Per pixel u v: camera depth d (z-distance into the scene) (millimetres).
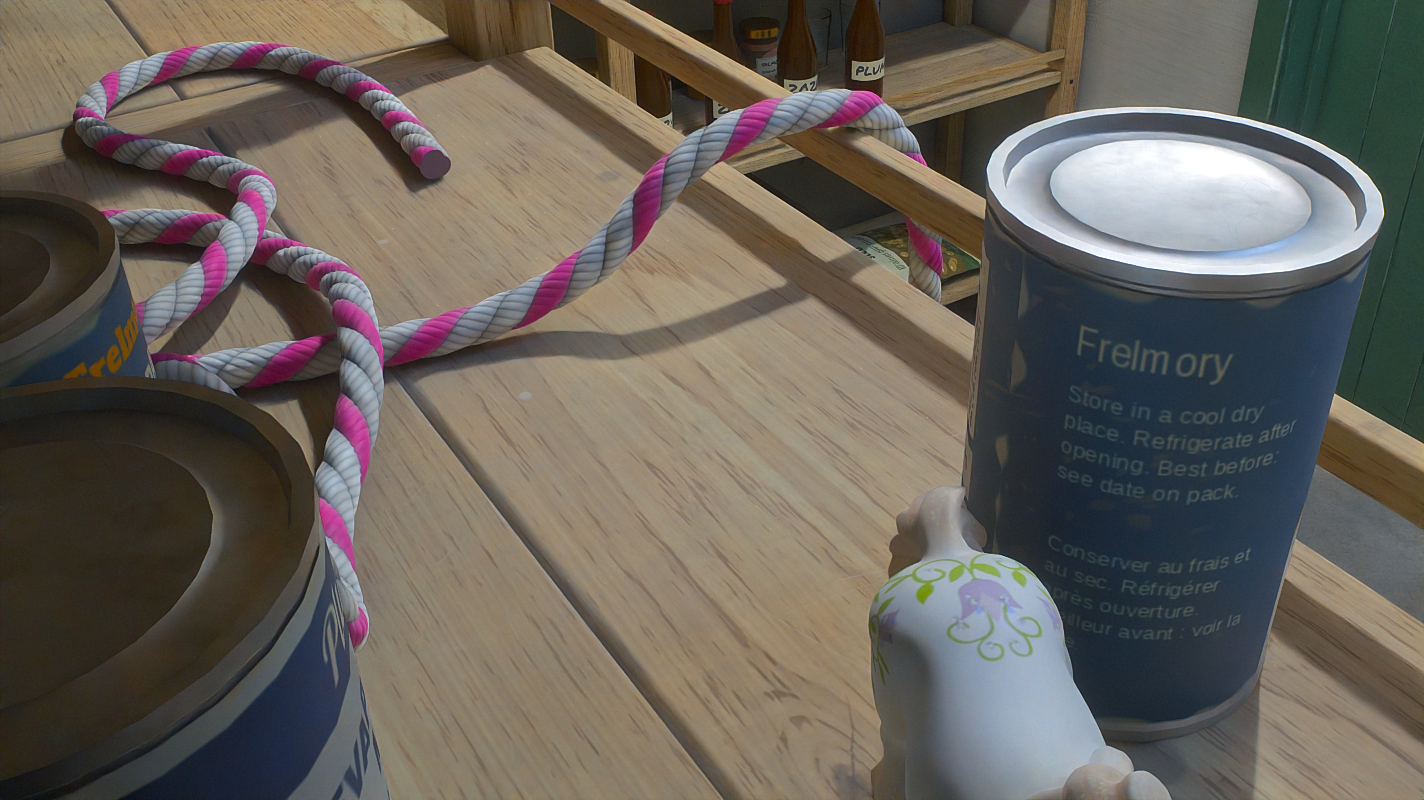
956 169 2659
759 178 2350
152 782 143
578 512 344
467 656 303
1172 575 252
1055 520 255
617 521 340
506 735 284
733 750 279
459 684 296
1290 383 232
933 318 416
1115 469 242
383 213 486
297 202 496
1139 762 273
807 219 472
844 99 424
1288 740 276
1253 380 229
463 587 322
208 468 179
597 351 406
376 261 456
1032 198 247
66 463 180
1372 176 1992
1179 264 220
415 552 333
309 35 645
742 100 475
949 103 2190
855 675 295
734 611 313
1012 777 179
